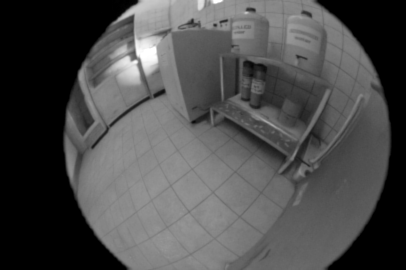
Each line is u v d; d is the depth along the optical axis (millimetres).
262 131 586
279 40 447
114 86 768
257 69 530
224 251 307
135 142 790
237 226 411
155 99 1413
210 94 851
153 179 569
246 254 227
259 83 594
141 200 451
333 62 265
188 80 626
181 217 431
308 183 331
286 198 493
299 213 228
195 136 831
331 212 98
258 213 454
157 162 661
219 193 541
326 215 107
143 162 651
